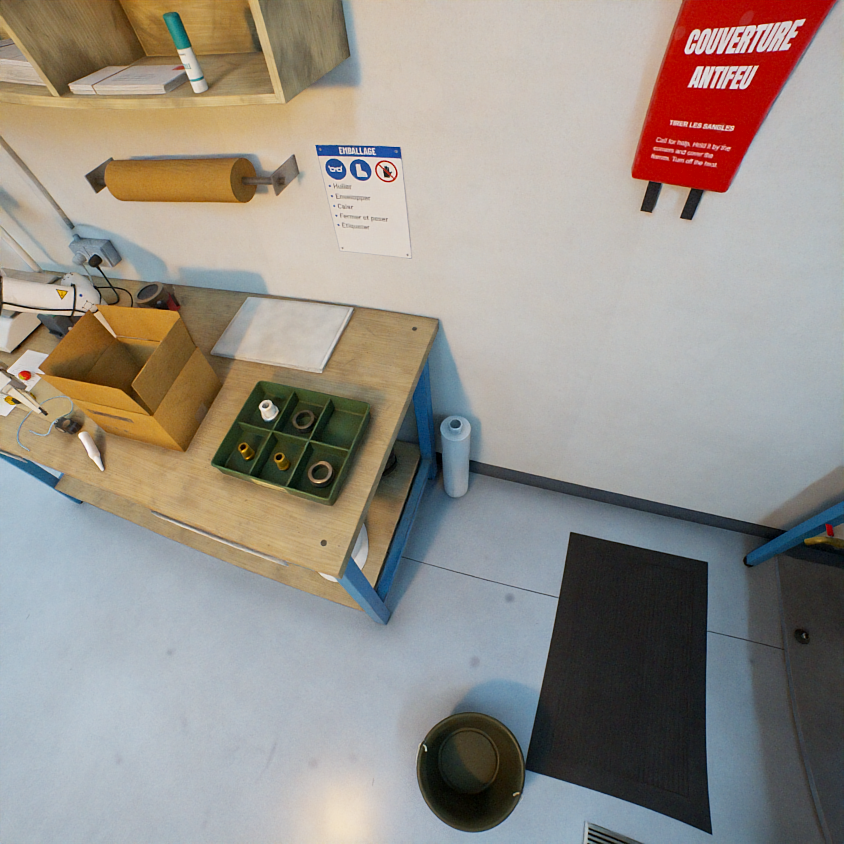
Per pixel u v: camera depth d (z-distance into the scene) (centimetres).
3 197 138.0
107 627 168.3
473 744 139.2
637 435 143.4
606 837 121.7
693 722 135.4
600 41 63.3
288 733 144.8
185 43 60.8
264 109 88.9
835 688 124.3
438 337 135.5
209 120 94.2
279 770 138.1
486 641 159.0
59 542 191.5
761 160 69.2
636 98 68.0
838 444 115.9
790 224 75.6
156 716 149.0
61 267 163.2
